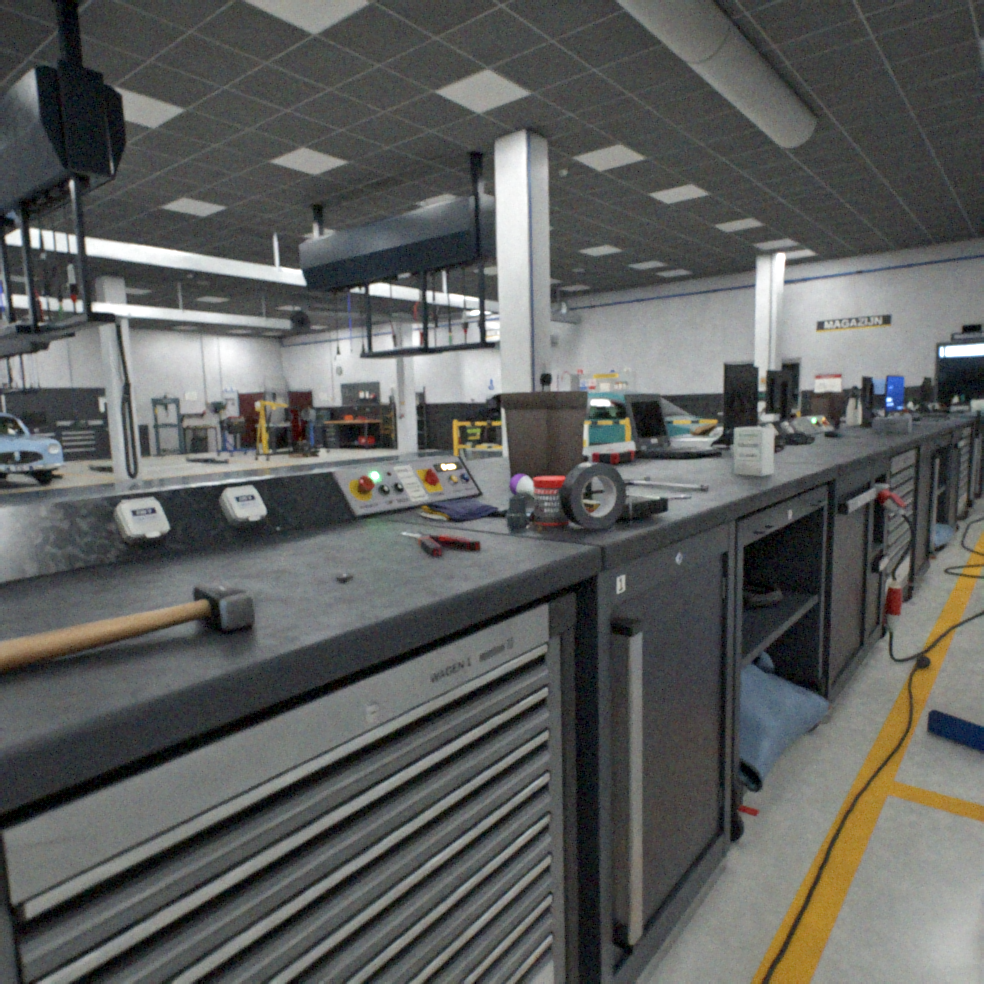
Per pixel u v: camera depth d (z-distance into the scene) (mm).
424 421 20694
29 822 551
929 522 4686
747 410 3508
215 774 675
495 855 1051
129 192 8208
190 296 15546
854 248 12487
